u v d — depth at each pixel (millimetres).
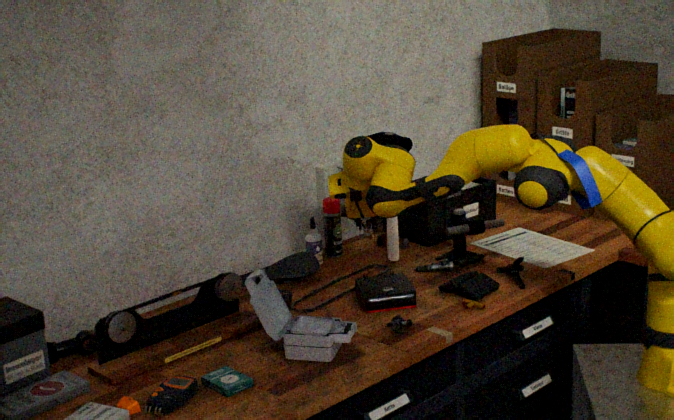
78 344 2308
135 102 2446
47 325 2387
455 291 2588
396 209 2386
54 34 2261
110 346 2233
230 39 2613
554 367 2760
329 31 2856
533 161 2213
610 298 3844
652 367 2267
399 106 3121
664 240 2117
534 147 2252
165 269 2603
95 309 2473
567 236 2961
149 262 2563
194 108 2574
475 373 2496
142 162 2492
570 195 3152
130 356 2259
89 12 2312
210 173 2650
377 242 2948
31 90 2247
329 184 2548
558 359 2768
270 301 2308
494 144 2239
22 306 2174
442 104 3266
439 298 2548
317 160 2917
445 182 2298
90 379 2197
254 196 2772
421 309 2485
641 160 2952
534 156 2230
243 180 2734
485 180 3078
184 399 2064
